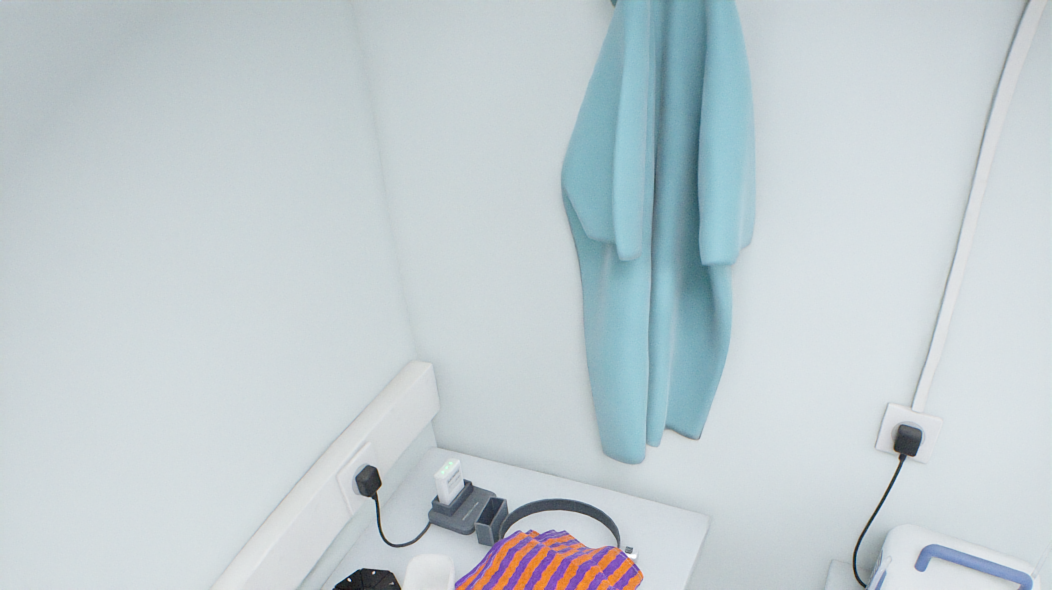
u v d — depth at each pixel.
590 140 0.707
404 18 0.710
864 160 0.680
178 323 0.681
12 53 0.432
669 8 0.587
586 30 0.667
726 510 1.204
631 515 1.203
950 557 0.882
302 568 0.988
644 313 0.851
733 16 0.561
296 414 0.941
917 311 0.801
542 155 0.825
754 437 1.065
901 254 0.752
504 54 0.720
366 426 1.059
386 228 0.981
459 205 0.927
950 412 0.889
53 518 0.594
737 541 1.250
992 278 0.719
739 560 1.285
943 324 0.786
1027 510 0.945
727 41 0.574
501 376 1.160
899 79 0.589
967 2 0.513
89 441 0.614
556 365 1.101
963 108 0.583
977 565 0.872
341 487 1.019
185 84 0.558
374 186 0.914
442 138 0.845
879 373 0.894
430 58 0.748
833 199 0.735
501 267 0.991
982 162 0.609
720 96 0.612
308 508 0.963
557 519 1.200
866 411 0.949
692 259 0.858
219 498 0.841
